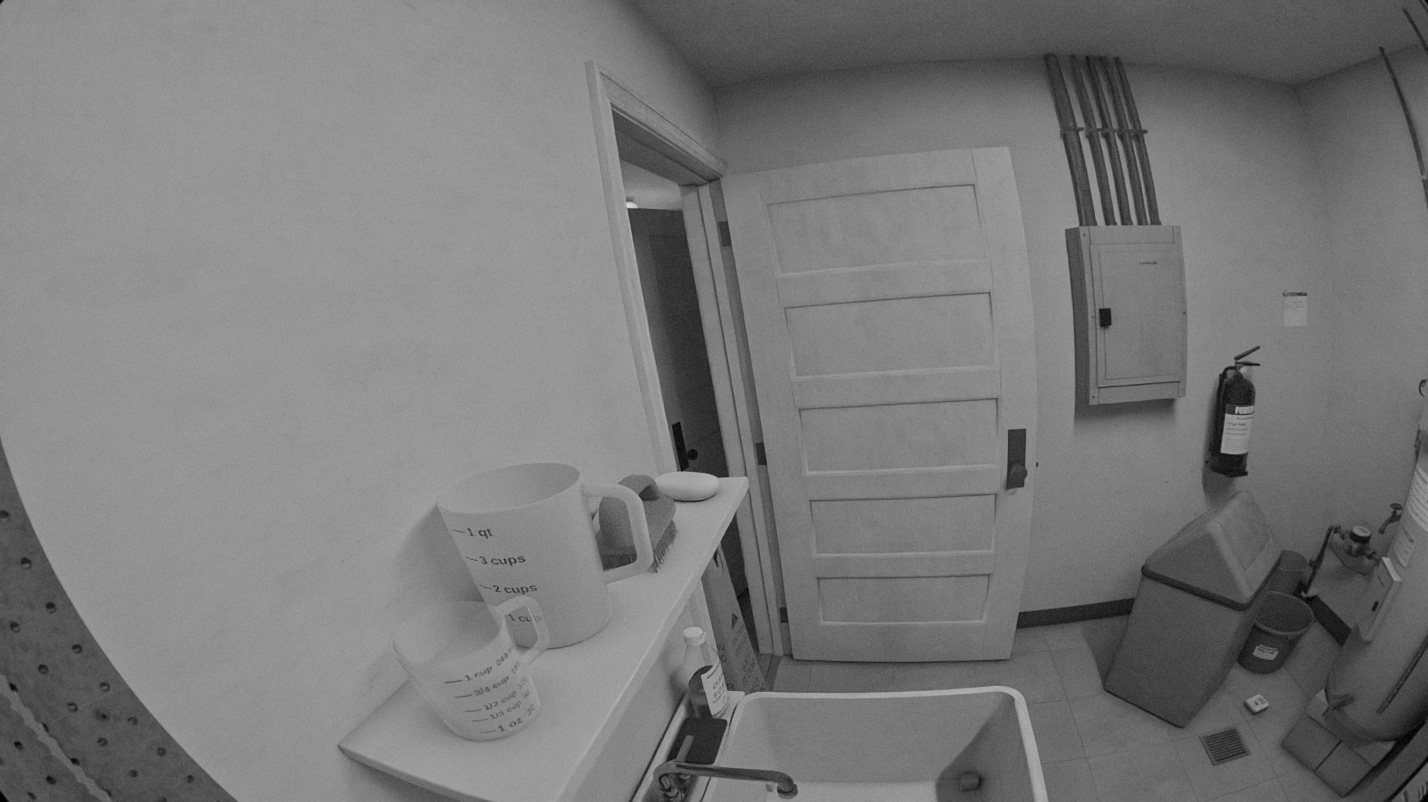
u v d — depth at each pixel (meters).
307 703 0.254
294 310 0.302
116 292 0.178
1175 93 1.235
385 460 0.375
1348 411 1.221
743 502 1.890
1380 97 0.627
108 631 0.147
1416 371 0.837
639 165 1.291
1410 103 0.495
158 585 0.186
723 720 0.779
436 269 0.445
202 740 0.172
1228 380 1.391
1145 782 0.958
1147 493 1.656
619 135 0.972
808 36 1.243
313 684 0.264
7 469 0.105
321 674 0.273
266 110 0.257
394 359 0.394
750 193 1.548
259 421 0.273
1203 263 1.394
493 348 0.522
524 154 0.582
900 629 1.825
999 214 1.360
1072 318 1.576
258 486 0.266
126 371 0.187
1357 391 1.164
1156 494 1.648
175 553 0.202
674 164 1.293
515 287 0.565
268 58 0.244
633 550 0.495
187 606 0.199
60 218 0.137
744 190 1.550
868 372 1.614
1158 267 1.340
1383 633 0.577
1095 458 1.677
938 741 0.807
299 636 0.268
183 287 0.221
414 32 0.381
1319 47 0.682
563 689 0.335
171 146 0.195
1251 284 1.355
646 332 0.889
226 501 0.242
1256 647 1.180
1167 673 1.182
